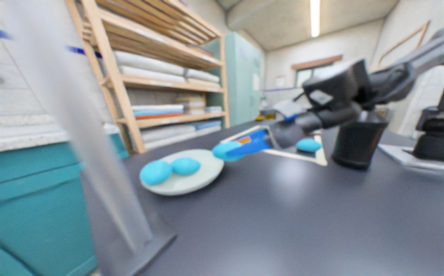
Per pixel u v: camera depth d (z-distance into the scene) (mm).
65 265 440
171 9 800
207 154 377
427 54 180
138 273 122
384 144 470
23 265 367
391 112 1274
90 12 484
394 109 1236
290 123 199
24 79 595
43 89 74
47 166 371
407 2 1374
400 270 122
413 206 194
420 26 1080
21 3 67
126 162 380
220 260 134
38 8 69
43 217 384
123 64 655
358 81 158
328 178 271
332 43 2251
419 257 131
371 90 169
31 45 69
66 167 401
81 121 91
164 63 794
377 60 1852
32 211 366
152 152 457
